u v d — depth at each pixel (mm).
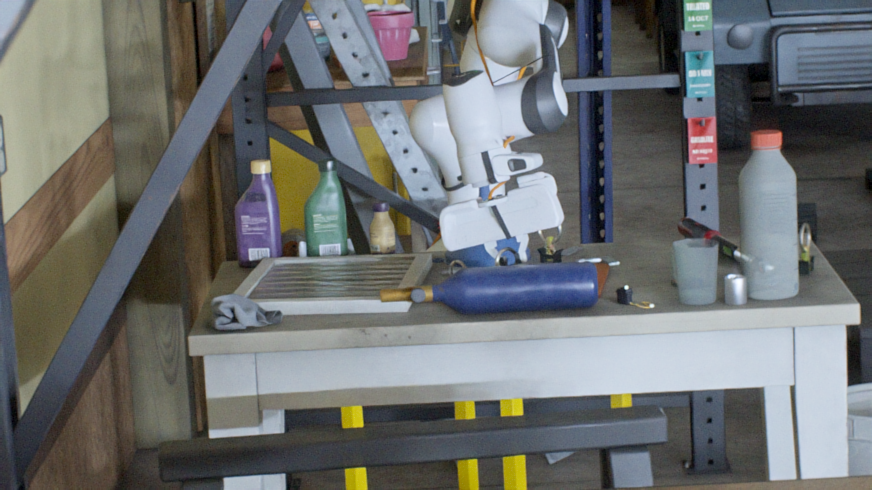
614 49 13745
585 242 5767
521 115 3936
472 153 3884
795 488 2313
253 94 5458
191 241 6166
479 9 4281
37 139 4888
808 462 3837
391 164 7643
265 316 3845
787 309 3768
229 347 3789
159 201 2324
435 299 3822
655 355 3811
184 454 3338
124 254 2334
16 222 4600
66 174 5195
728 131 9969
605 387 3822
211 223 6652
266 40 6459
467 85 3880
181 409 6035
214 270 6669
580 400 5612
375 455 3363
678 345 3808
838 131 10445
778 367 3813
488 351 3813
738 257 4080
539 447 3383
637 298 3884
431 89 5473
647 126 10856
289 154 7640
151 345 6004
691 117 5458
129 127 5898
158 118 5893
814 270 4020
